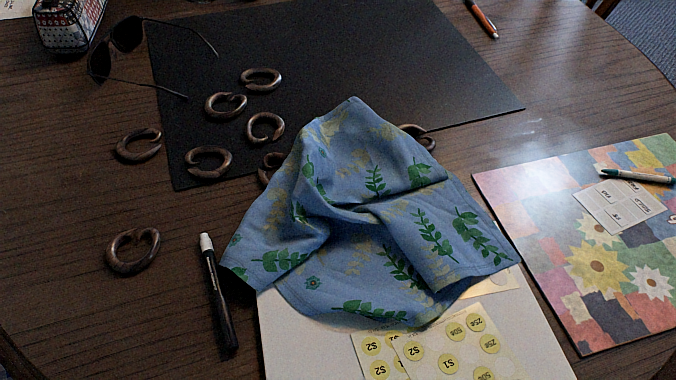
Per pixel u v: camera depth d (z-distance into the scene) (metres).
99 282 0.500
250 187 0.586
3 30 0.778
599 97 0.715
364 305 0.462
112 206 0.562
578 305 0.496
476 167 0.618
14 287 0.494
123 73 0.717
